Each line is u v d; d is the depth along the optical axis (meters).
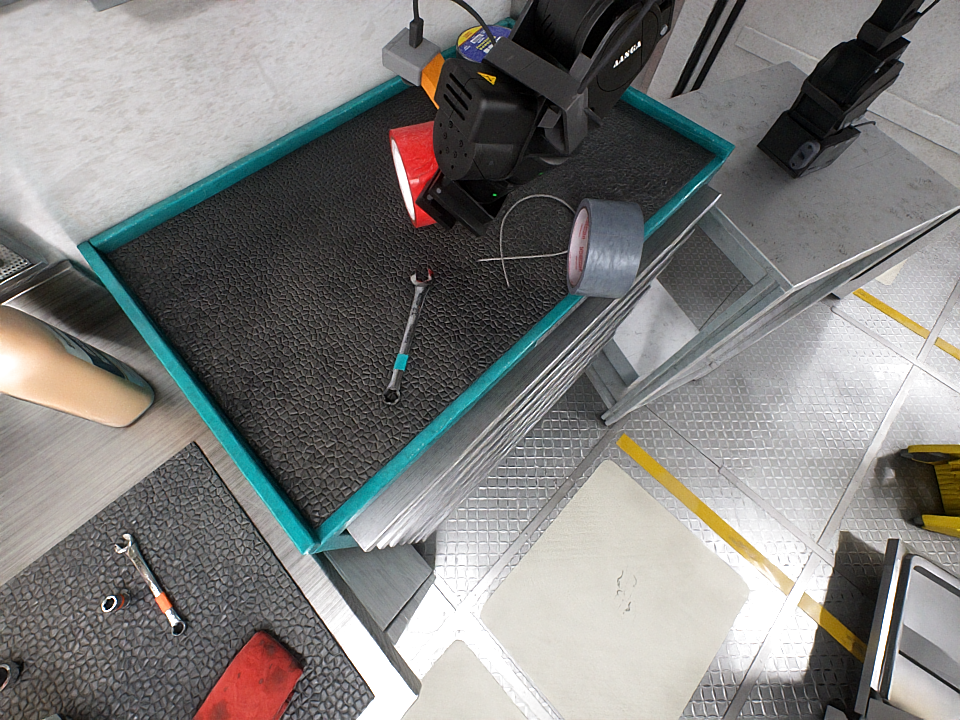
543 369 0.483
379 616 0.456
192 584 0.413
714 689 1.108
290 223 0.518
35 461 0.462
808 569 1.243
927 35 1.083
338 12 0.516
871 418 1.466
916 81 1.149
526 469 1.346
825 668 1.137
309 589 0.417
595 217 0.400
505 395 0.467
